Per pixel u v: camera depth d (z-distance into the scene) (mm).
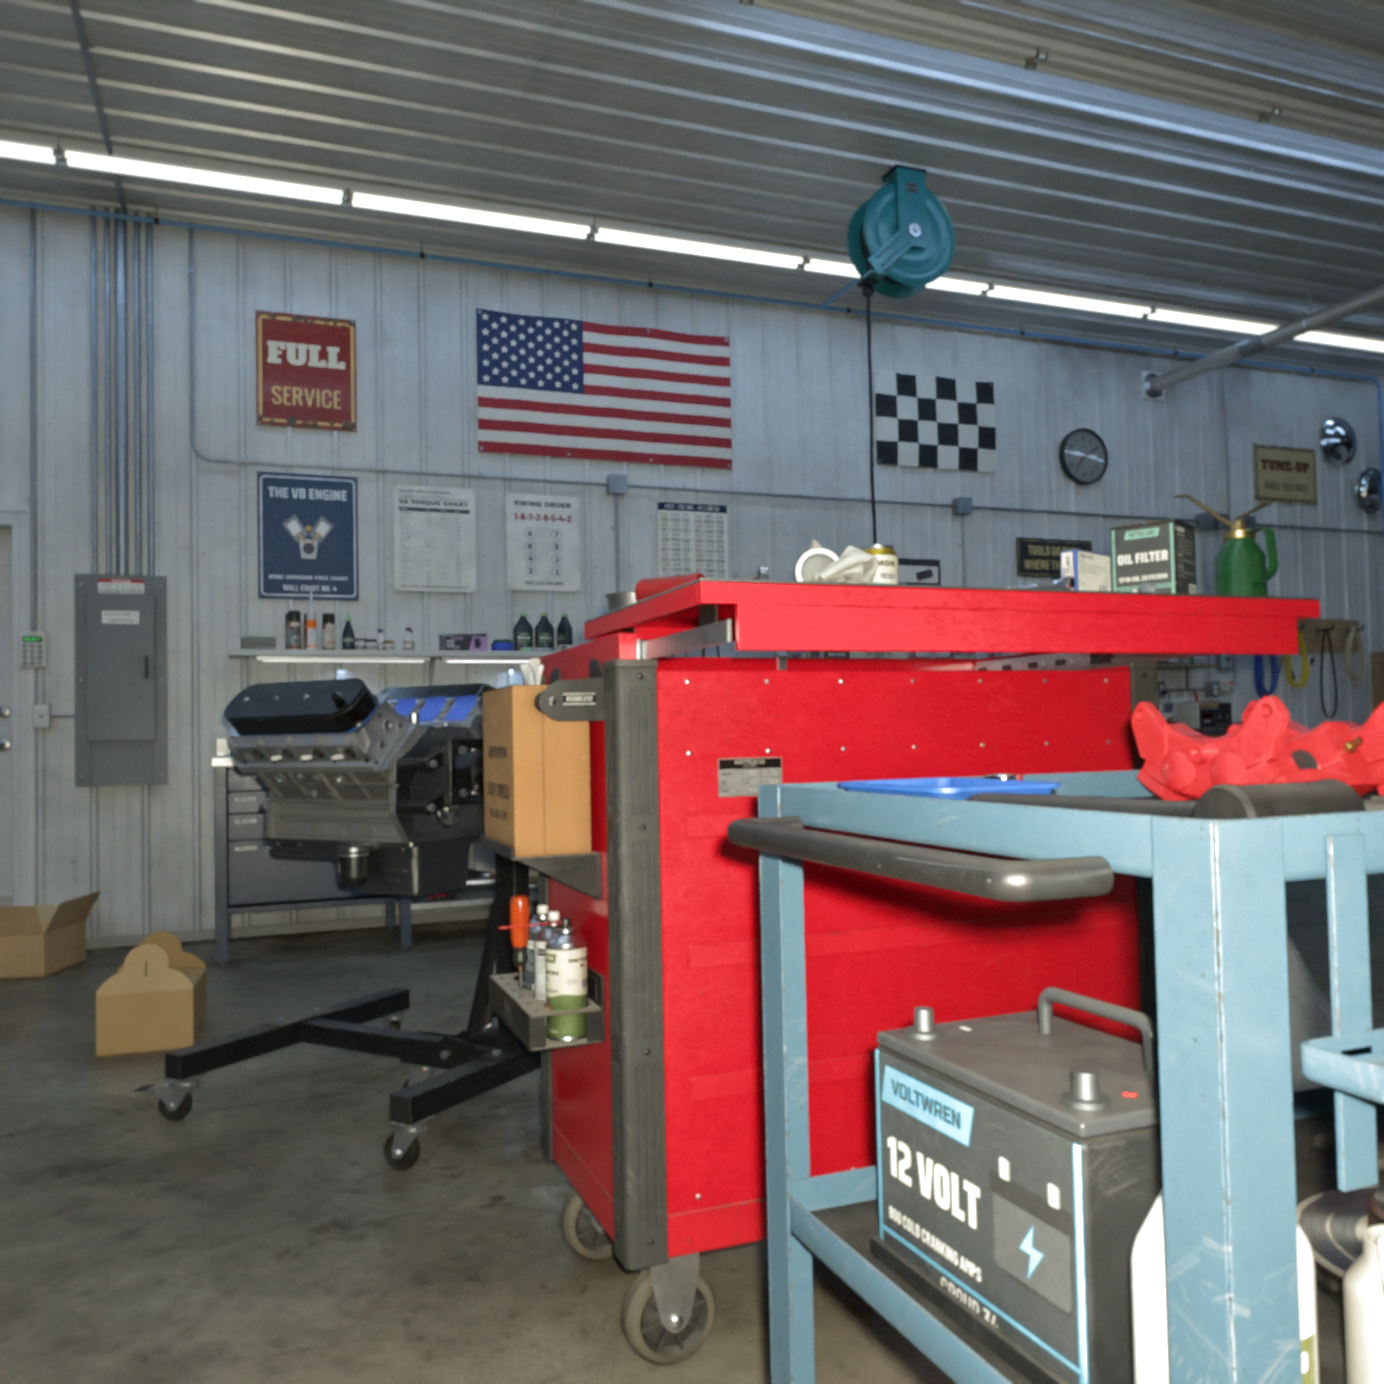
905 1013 1871
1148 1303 641
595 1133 1859
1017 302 7171
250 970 4910
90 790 5541
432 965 4937
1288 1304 565
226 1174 2588
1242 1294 555
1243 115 4875
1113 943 2027
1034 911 1969
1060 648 1582
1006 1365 797
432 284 6230
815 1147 1804
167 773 5571
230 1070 3412
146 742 5543
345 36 4326
